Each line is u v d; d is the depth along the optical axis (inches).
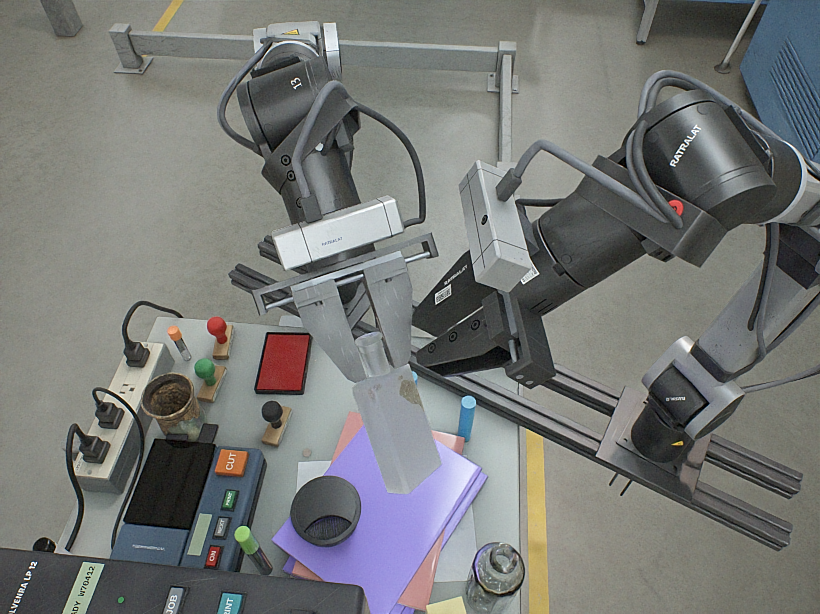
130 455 33.79
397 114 113.65
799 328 83.45
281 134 18.56
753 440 73.45
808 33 93.01
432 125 111.55
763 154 13.61
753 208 13.90
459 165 104.68
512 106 114.98
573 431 34.36
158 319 40.56
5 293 88.01
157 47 119.70
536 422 34.51
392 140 108.95
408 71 122.38
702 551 65.65
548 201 17.08
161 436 35.41
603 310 85.52
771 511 68.23
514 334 15.68
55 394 77.84
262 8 138.32
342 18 135.37
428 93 117.71
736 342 25.96
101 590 21.78
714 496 31.93
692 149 13.28
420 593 29.13
